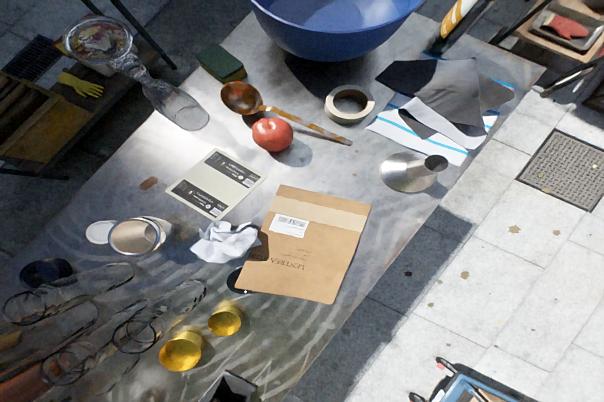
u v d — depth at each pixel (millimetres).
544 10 1129
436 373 1144
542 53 1322
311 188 382
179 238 373
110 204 378
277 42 338
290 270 359
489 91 374
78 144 1263
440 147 388
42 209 1224
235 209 378
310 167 385
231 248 324
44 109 927
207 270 368
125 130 1269
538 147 1265
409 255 1203
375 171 385
